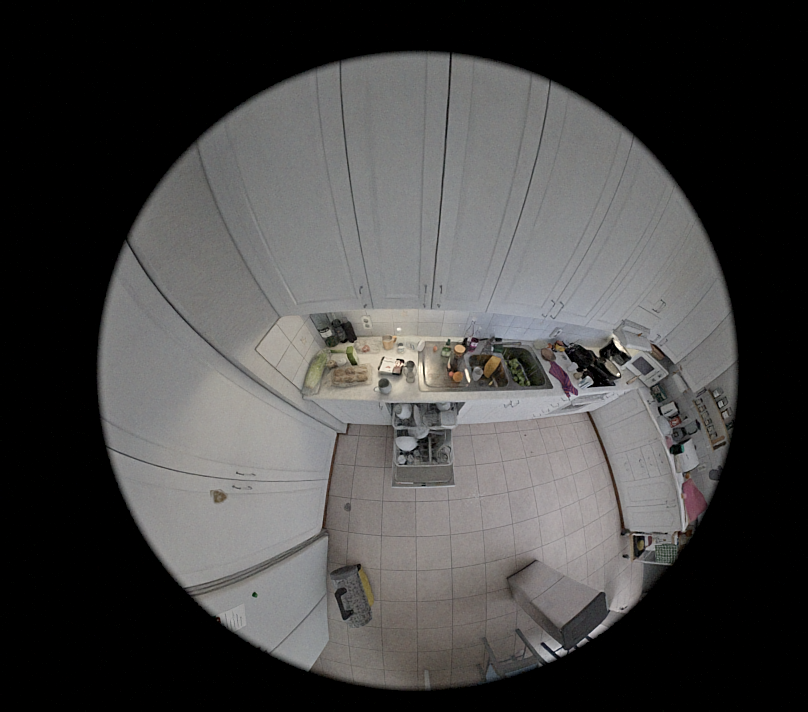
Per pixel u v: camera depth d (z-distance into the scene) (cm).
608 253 38.6
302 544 71.8
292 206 32.6
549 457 147.4
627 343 65.9
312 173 25.9
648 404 88.3
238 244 37.0
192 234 18.1
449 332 127.4
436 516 119.7
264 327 62.0
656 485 57.1
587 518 98.7
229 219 27.9
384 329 123.9
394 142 22.2
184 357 27.8
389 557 96.3
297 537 68.5
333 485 131.6
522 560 87.6
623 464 105.8
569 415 177.9
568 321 74.4
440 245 49.0
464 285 62.4
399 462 118.8
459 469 145.7
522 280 58.1
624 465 104.1
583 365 113.2
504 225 41.1
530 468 142.3
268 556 42.0
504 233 43.4
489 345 118.6
